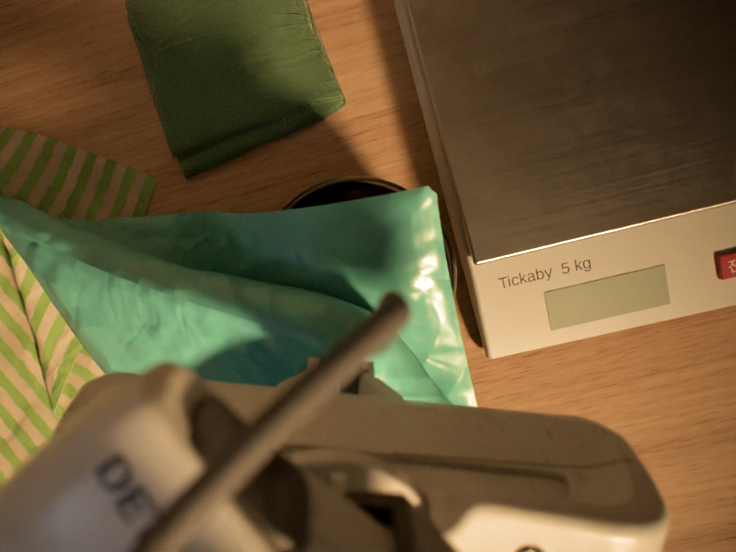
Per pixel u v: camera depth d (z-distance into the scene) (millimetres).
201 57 457
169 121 458
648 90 381
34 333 452
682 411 407
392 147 440
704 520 402
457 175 394
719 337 406
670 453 406
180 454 107
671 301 393
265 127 449
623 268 392
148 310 342
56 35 479
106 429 111
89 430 113
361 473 174
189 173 456
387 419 220
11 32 484
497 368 423
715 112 376
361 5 448
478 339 426
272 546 106
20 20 483
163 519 86
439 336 328
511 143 391
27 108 479
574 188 384
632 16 385
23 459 463
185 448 108
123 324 354
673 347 409
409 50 422
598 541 163
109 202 465
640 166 380
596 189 383
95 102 472
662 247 387
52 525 116
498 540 167
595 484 188
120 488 110
